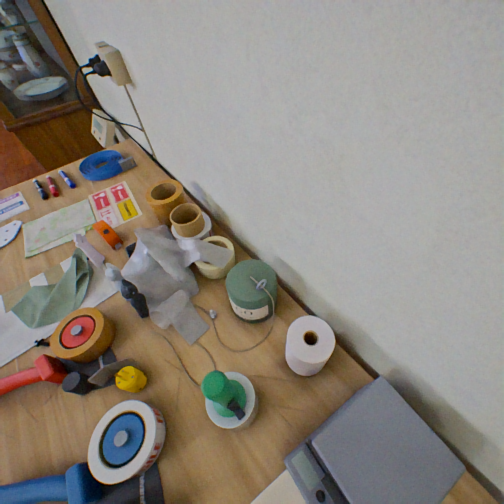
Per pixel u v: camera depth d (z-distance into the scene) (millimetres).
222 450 437
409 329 357
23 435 470
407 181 242
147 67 589
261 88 330
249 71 330
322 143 300
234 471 419
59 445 457
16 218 838
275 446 435
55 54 1526
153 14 442
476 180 197
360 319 448
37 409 494
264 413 466
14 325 602
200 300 614
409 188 244
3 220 834
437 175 218
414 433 332
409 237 275
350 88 237
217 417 372
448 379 349
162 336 563
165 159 912
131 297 530
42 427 475
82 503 372
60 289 640
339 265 410
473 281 244
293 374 502
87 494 383
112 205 845
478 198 203
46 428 474
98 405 491
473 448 392
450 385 353
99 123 1186
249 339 550
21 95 1259
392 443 327
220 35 337
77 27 883
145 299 569
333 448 328
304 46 250
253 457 428
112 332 563
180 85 506
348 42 216
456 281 258
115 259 707
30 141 1280
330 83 250
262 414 465
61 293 635
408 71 194
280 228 502
